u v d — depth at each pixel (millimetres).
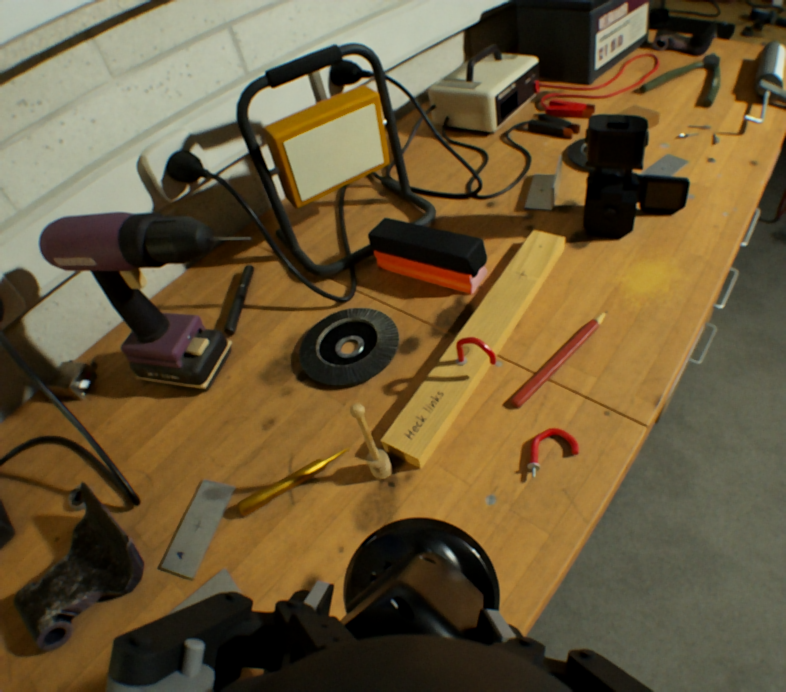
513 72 873
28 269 566
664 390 476
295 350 615
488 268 648
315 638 112
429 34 927
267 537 456
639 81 950
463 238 606
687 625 1033
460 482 458
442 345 575
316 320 645
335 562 428
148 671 93
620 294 573
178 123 644
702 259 585
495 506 435
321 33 797
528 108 949
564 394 499
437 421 484
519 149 842
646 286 572
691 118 825
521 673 64
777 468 1223
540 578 385
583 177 750
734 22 1422
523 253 624
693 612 1048
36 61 510
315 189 684
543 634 1098
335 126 632
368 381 560
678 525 1195
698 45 1018
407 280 662
